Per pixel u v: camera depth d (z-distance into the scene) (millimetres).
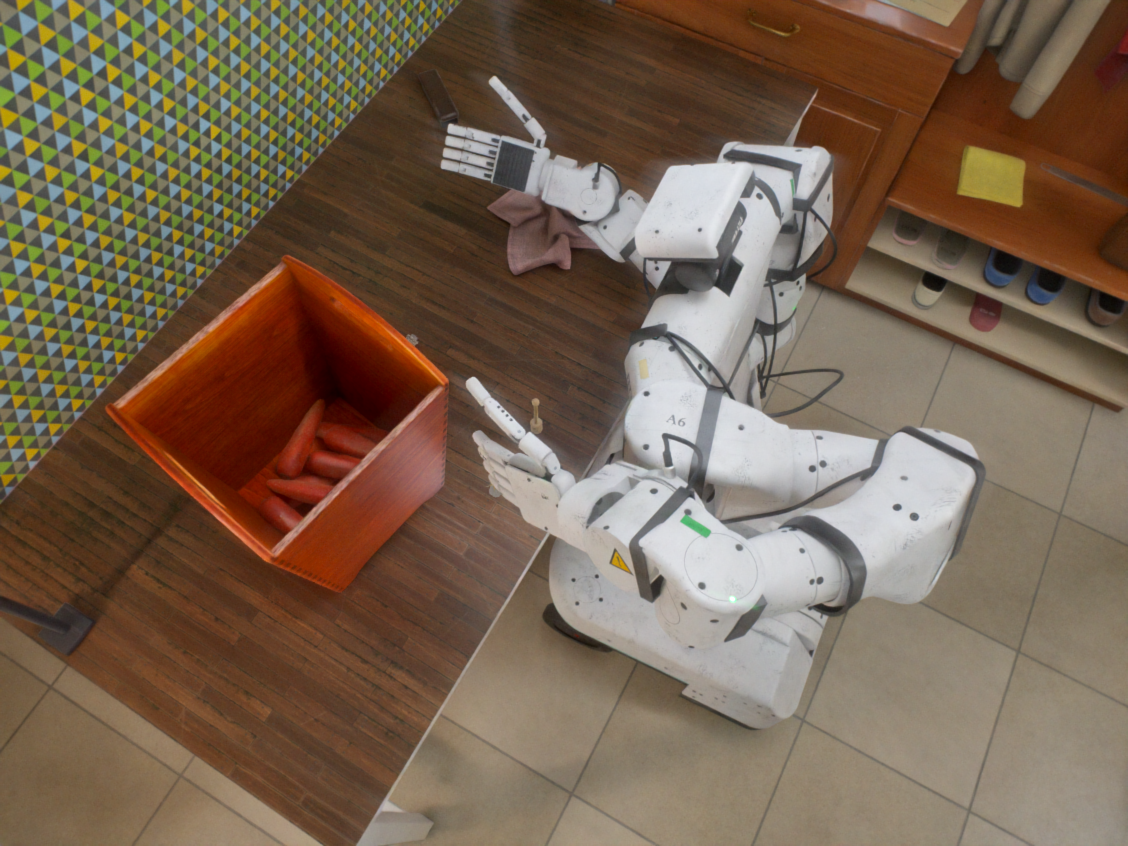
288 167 1664
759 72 1836
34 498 1407
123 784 1935
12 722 1993
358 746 1240
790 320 1320
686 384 913
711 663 1688
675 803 1919
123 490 1414
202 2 1297
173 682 1279
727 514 946
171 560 1361
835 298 2516
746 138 1754
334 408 1441
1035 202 2066
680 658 1695
